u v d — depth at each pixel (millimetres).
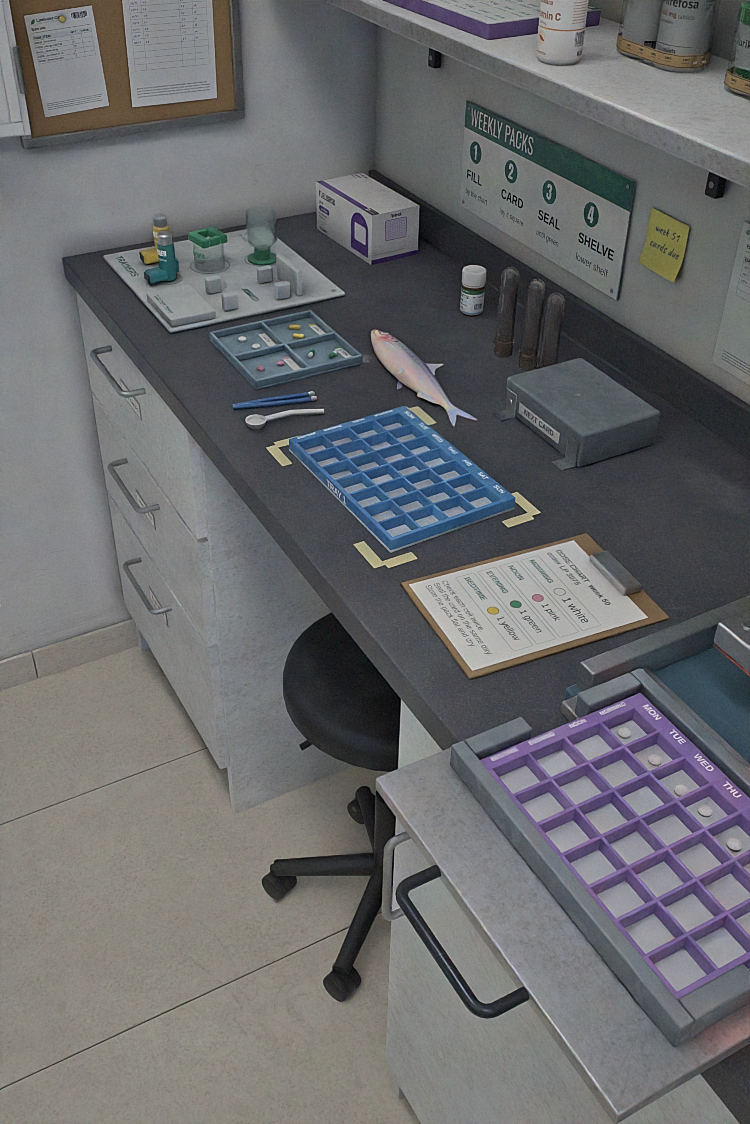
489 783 914
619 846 898
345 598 1210
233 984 1835
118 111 1819
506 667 1124
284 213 2080
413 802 930
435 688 1103
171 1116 1664
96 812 2111
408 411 1491
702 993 769
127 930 1912
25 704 2331
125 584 2317
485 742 950
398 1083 1597
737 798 917
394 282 1859
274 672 1952
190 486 1659
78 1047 1746
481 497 1358
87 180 1869
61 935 1902
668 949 809
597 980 804
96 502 2228
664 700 993
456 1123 1417
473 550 1281
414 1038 1469
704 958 802
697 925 838
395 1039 1547
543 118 1639
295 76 1946
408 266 1912
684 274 1476
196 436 1515
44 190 1844
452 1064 1365
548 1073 1115
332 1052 1747
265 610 1858
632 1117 980
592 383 1494
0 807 2116
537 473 1410
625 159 1512
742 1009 788
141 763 2208
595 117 1188
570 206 1635
